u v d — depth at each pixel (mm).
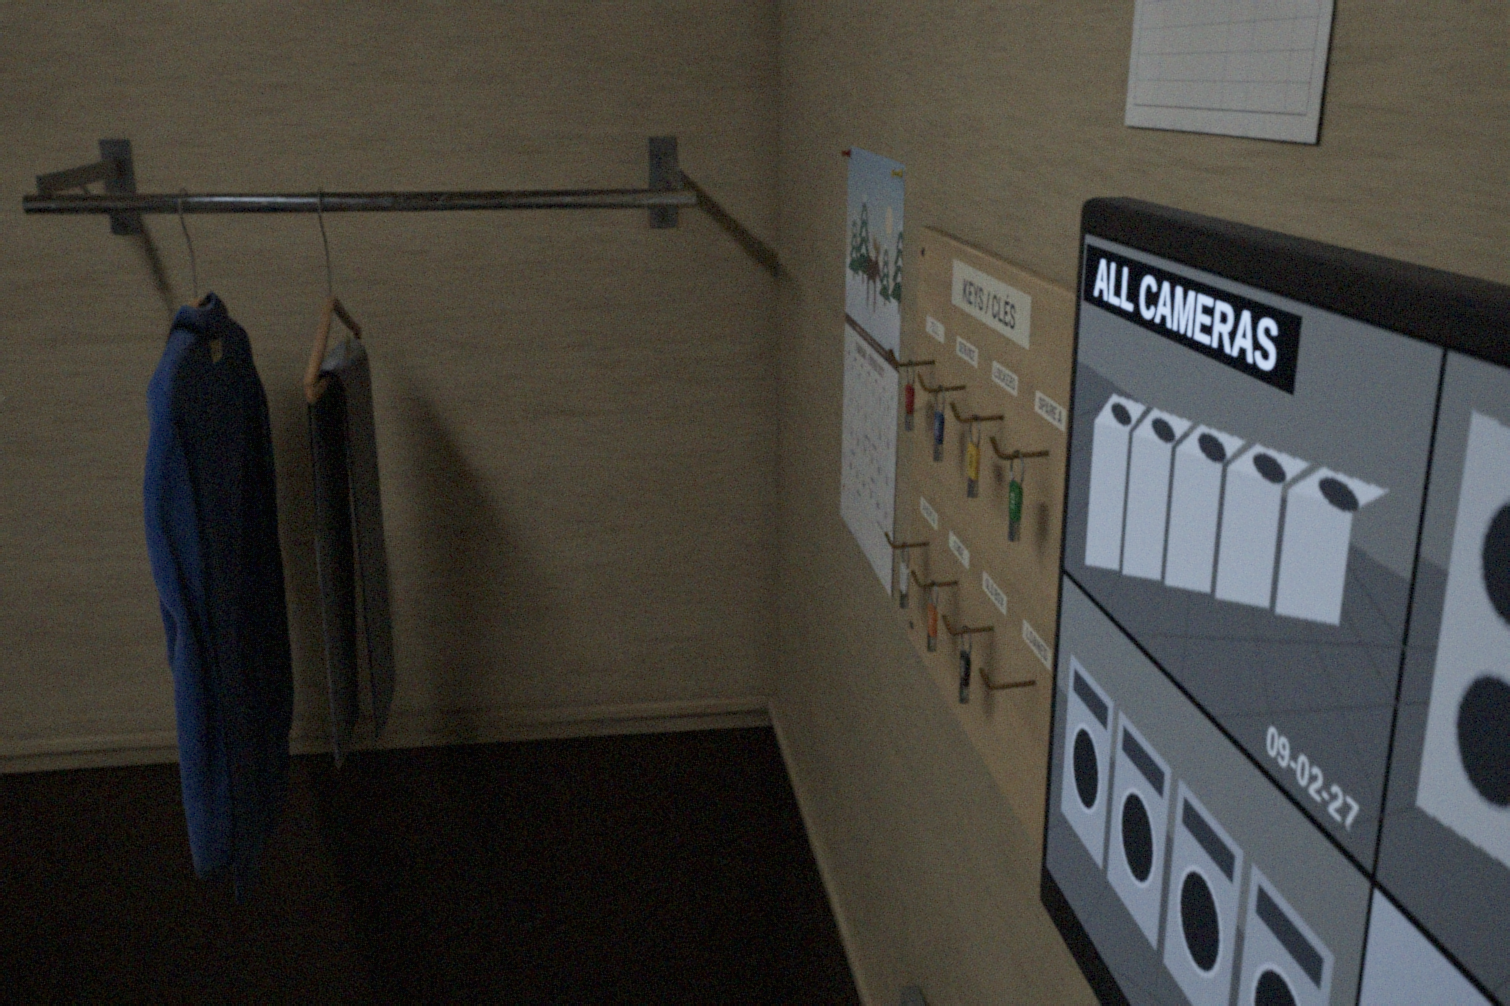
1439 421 336
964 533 1149
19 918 2370
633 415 2256
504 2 2060
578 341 2212
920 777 1399
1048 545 945
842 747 1820
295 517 2236
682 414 2266
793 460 2131
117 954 2410
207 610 1736
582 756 2414
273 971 2456
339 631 1888
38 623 2234
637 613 2352
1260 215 670
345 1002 2491
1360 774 377
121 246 2090
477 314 2181
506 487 2264
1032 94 986
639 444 2271
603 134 2129
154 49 2021
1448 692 338
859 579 1664
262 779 2036
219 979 2447
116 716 2292
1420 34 543
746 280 2217
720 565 2347
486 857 2445
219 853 1787
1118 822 550
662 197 1840
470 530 2277
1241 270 432
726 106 2139
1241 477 436
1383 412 359
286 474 2215
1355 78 587
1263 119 660
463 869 2446
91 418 2155
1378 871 371
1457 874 337
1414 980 357
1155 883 516
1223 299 443
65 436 2157
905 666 1444
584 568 2319
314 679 2316
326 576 1808
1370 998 378
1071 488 586
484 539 2284
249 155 2076
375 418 2207
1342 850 388
